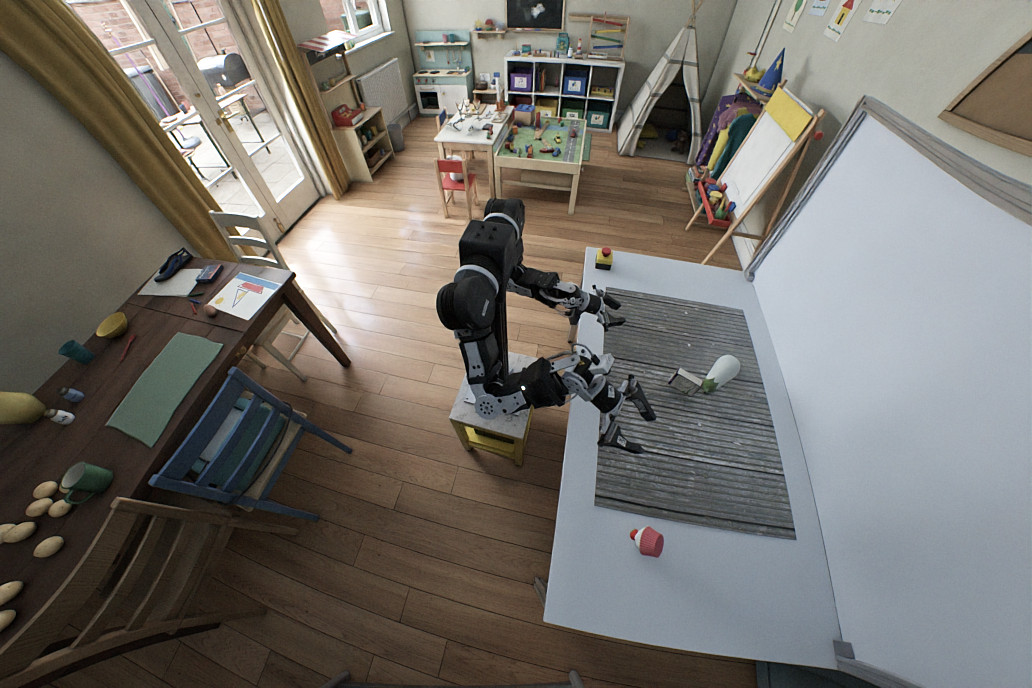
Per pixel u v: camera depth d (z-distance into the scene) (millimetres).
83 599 578
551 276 897
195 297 1267
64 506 732
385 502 1465
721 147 2274
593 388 608
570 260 2437
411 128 4075
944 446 490
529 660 1111
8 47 971
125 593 665
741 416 935
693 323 1152
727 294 1240
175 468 734
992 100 828
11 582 632
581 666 1093
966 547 432
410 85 4050
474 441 1489
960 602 427
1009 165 783
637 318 1171
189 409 959
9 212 1054
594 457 884
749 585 682
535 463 1565
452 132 2632
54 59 1044
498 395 663
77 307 1309
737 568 706
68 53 1068
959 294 500
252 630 1140
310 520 1412
